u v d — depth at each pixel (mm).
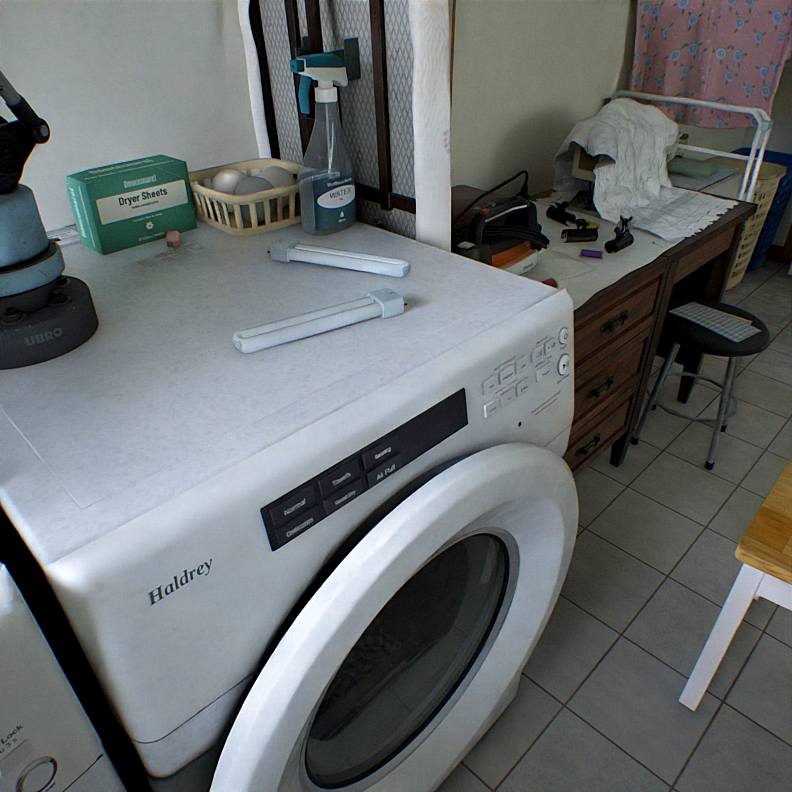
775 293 3161
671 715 1331
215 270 897
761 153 1929
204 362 681
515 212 1394
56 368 671
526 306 803
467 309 790
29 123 616
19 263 650
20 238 639
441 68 887
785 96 3192
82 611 453
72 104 1040
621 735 1297
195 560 504
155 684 506
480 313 783
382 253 951
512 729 1311
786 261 3497
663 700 1360
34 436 571
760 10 1923
